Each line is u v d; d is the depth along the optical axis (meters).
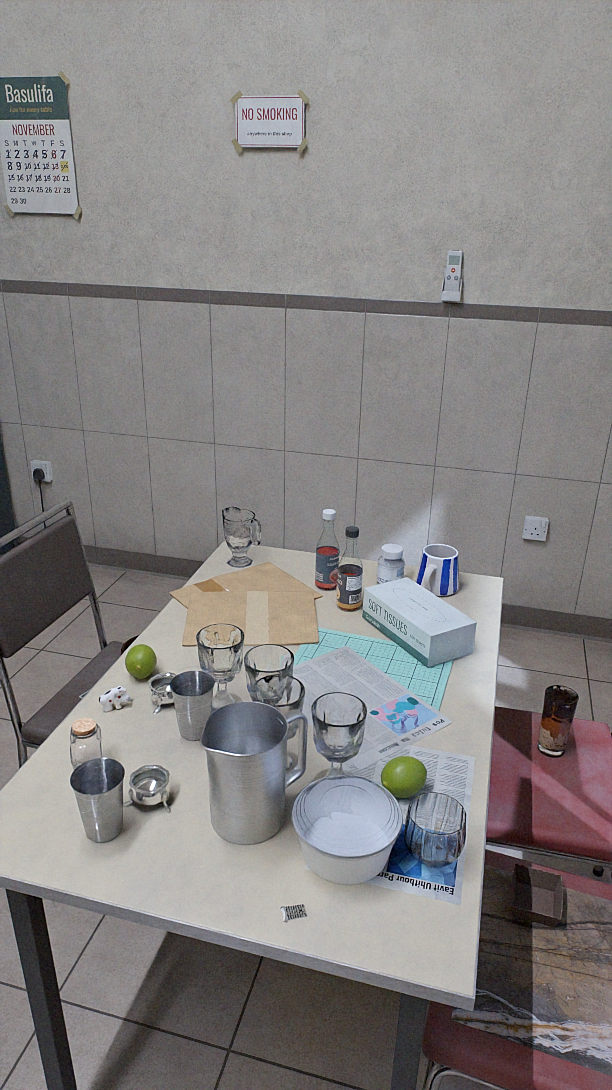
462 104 2.383
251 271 2.770
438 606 1.543
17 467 3.401
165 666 1.461
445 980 0.885
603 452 2.705
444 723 1.315
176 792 1.155
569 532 2.857
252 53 2.479
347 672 1.447
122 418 3.159
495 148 2.408
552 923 1.269
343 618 1.639
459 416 2.787
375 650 1.520
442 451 2.858
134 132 2.678
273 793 1.041
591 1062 1.078
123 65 2.597
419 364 2.748
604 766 1.643
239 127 2.560
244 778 1.008
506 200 2.460
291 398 2.929
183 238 2.785
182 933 0.958
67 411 3.214
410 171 2.499
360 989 1.662
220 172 2.657
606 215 2.404
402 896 0.991
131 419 3.150
